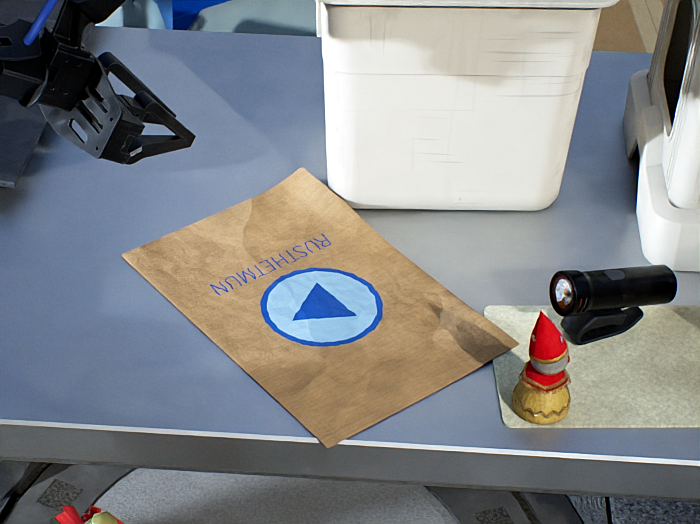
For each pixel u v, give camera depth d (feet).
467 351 4.613
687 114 4.720
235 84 5.652
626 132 5.403
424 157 4.971
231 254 4.932
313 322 4.701
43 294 4.785
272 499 6.554
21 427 4.393
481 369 4.567
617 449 4.337
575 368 4.563
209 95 5.597
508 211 5.123
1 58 4.069
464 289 4.830
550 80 4.795
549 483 4.383
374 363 4.573
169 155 5.325
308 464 4.401
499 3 4.590
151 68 5.722
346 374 4.537
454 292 4.819
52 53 4.181
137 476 6.640
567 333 4.653
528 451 4.329
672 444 4.354
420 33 4.689
